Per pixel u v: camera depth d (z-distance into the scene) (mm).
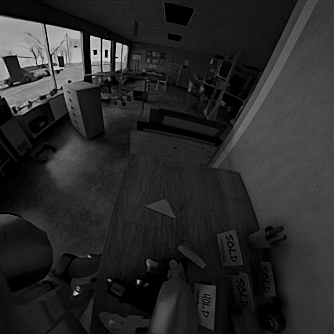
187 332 53
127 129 2191
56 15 846
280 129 342
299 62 205
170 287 105
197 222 361
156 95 4248
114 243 271
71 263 308
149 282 195
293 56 219
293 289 149
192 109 3843
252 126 509
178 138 799
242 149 581
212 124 708
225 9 770
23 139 1182
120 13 1347
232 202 440
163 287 108
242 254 297
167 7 1069
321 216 162
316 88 175
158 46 4846
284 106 313
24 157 1231
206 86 4769
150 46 4845
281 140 339
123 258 250
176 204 393
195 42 2920
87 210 1073
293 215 250
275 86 342
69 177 1262
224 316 164
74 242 827
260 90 435
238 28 1123
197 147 849
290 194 279
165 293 96
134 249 273
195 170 522
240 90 6360
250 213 416
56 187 1125
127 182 412
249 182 498
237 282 212
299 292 130
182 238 318
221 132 754
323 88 153
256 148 477
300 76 218
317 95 177
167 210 369
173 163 523
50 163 1310
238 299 181
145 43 4699
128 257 255
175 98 4442
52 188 1100
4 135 844
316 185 194
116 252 256
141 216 342
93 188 1258
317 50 130
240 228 364
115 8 1127
